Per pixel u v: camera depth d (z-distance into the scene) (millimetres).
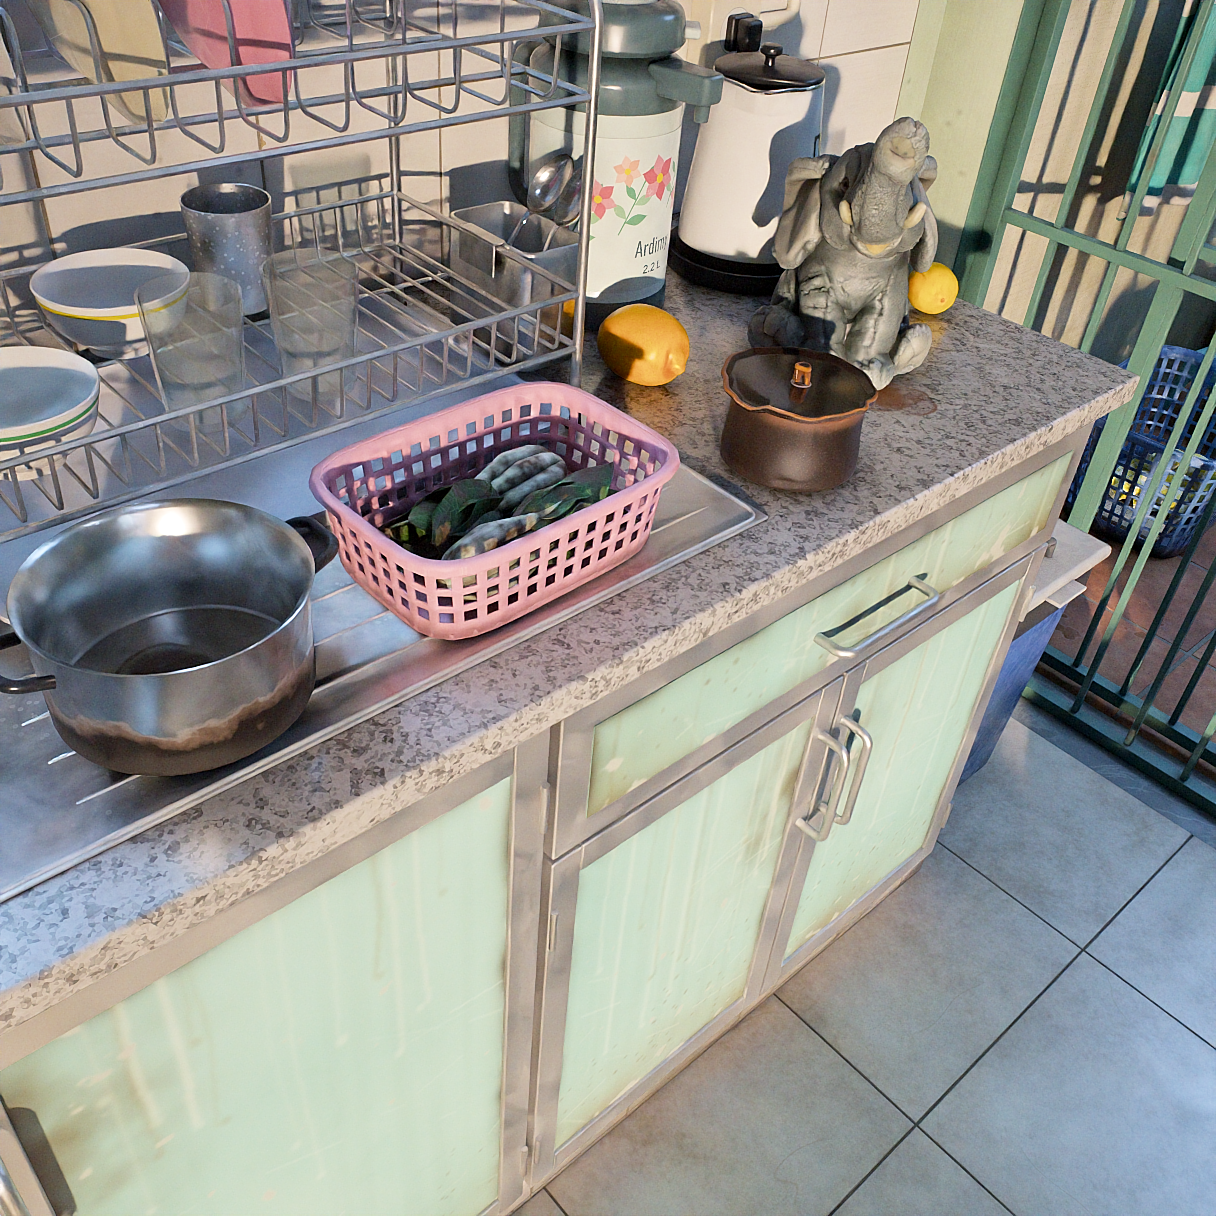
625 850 1005
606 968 1106
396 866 782
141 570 767
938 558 1131
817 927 1497
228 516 755
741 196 1251
